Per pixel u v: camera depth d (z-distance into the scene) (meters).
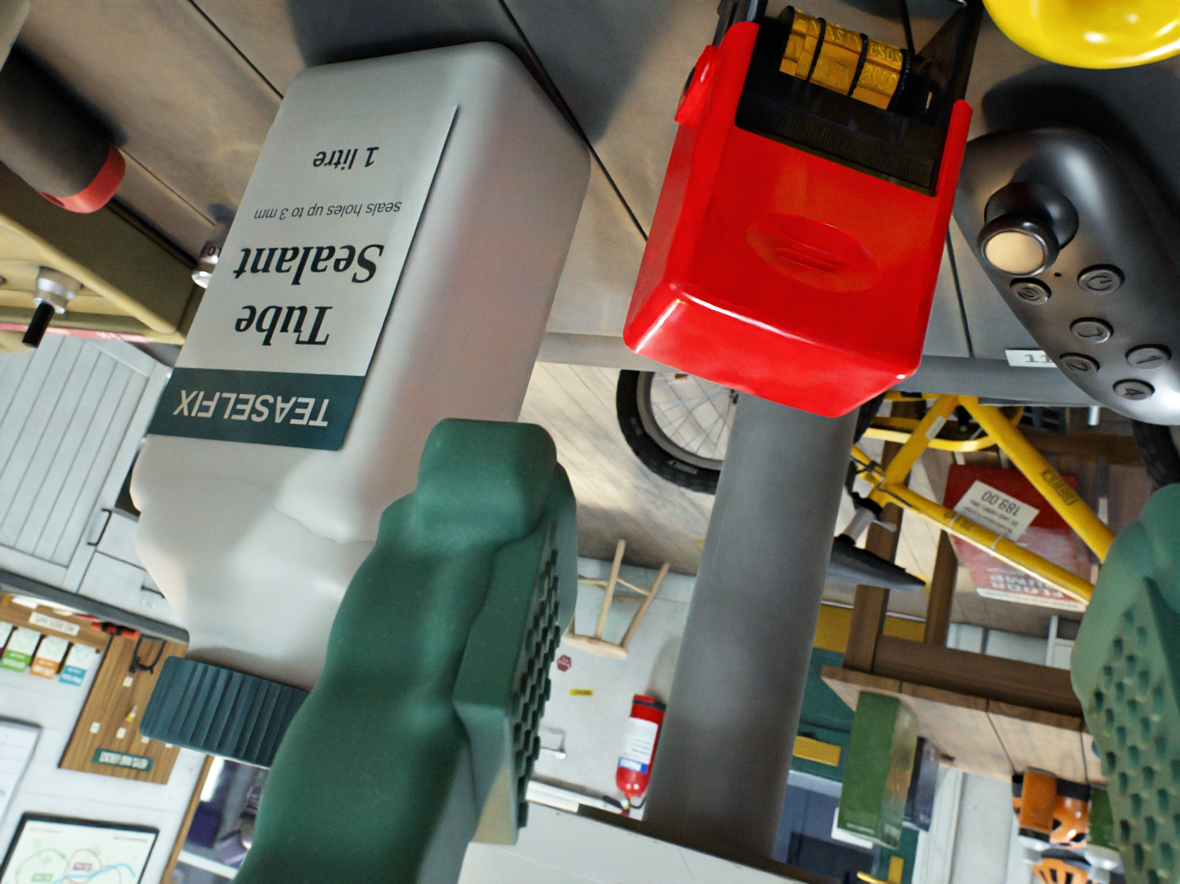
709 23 0.289
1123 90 0.275
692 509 4.024
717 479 1.995
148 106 0.409
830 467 0.689
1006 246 0.280
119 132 0.434
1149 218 0.279
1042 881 3.985
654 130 0.338
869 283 0.231
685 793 0.628
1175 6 0.197
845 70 0.253
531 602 0.118
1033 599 2.769
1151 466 1.729
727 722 0.634
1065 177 0.274
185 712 0.277
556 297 0.467
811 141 0.239
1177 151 0.291
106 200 0.434
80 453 3.446
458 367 0.295
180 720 0.276
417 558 0.126
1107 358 0.314
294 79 0.347
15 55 0.394
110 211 0.491
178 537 0.289
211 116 0.403
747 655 0.646
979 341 0.410
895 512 2.311
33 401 3.289
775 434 0.690
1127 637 0.122
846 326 0.227
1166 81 0.269
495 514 0.125
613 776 4.862
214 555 0.281
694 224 0.226
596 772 4.898
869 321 0.229
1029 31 0.208
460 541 0.126
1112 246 0.283
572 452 3.754
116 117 0.423
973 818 4.278
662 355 0.251
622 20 0.297
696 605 0.678
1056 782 2.551
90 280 0.487
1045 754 2.329
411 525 0.129
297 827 0.099
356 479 0.271
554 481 0.131
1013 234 0.276
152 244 0.511
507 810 0.115
